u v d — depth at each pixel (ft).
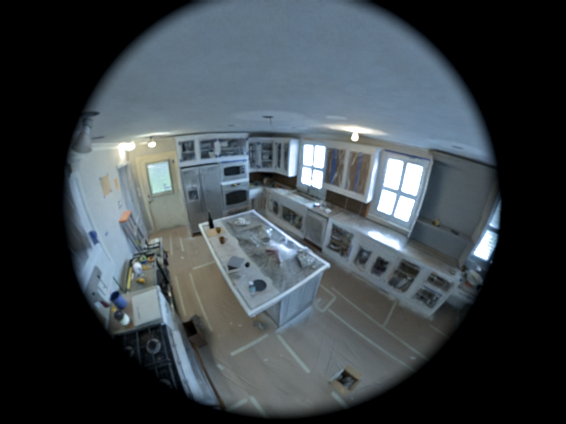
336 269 9.284
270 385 3.169
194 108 2.379
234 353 4.287
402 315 5.370
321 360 4.108
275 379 3.409
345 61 0.816
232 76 1.206
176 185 11.752
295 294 5.297
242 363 3.928
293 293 5.157
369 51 0.610
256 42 0.664
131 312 2.722
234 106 2.625
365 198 8.529
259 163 15.065
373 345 4.327
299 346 4.788
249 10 0.376
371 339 4.632
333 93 1.642
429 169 5.837
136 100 1.202
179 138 9.030
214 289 7.399
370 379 2.941
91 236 1.450
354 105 2.024
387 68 0.740
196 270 8.490
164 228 11.961
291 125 6.510
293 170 13.885
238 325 5.608
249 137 13.412
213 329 5.186
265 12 0.397
